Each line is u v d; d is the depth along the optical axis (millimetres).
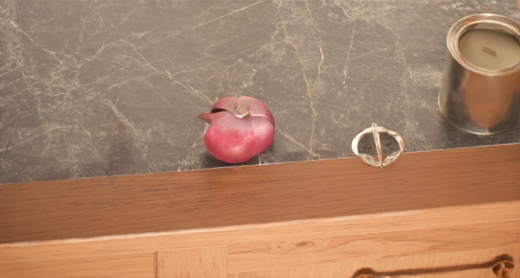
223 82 1246
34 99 1225
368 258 1209
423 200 1151
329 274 1231
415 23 1308
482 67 1176
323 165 1178
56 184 1156
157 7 1317
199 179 1163
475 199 1153
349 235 1183
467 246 1215
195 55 1270
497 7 1327
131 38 1285
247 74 1254
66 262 1161
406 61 1270
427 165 1180
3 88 1234
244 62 1265
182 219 1132
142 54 1270
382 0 1330
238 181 1163
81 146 1186
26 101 1223
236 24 1302
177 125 1206
